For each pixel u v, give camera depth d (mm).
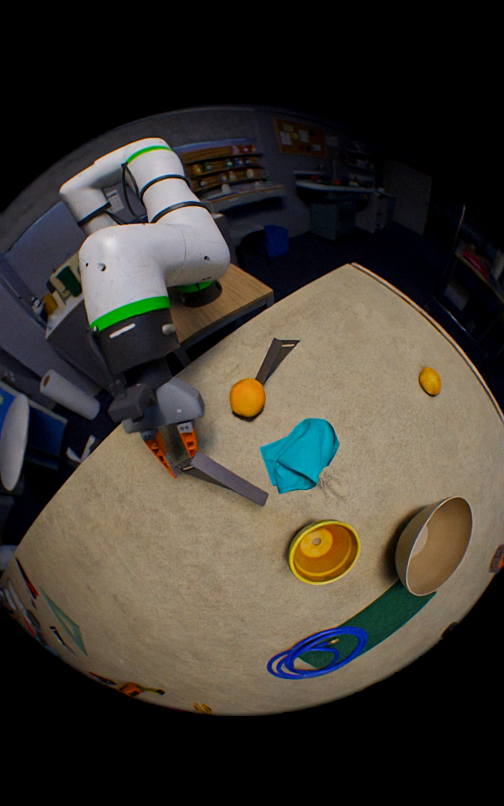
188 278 261
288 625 250
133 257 167
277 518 347
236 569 321
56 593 297
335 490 346
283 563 312
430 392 352
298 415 408
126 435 454
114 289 169
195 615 284
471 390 333
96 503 406
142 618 282
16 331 704
